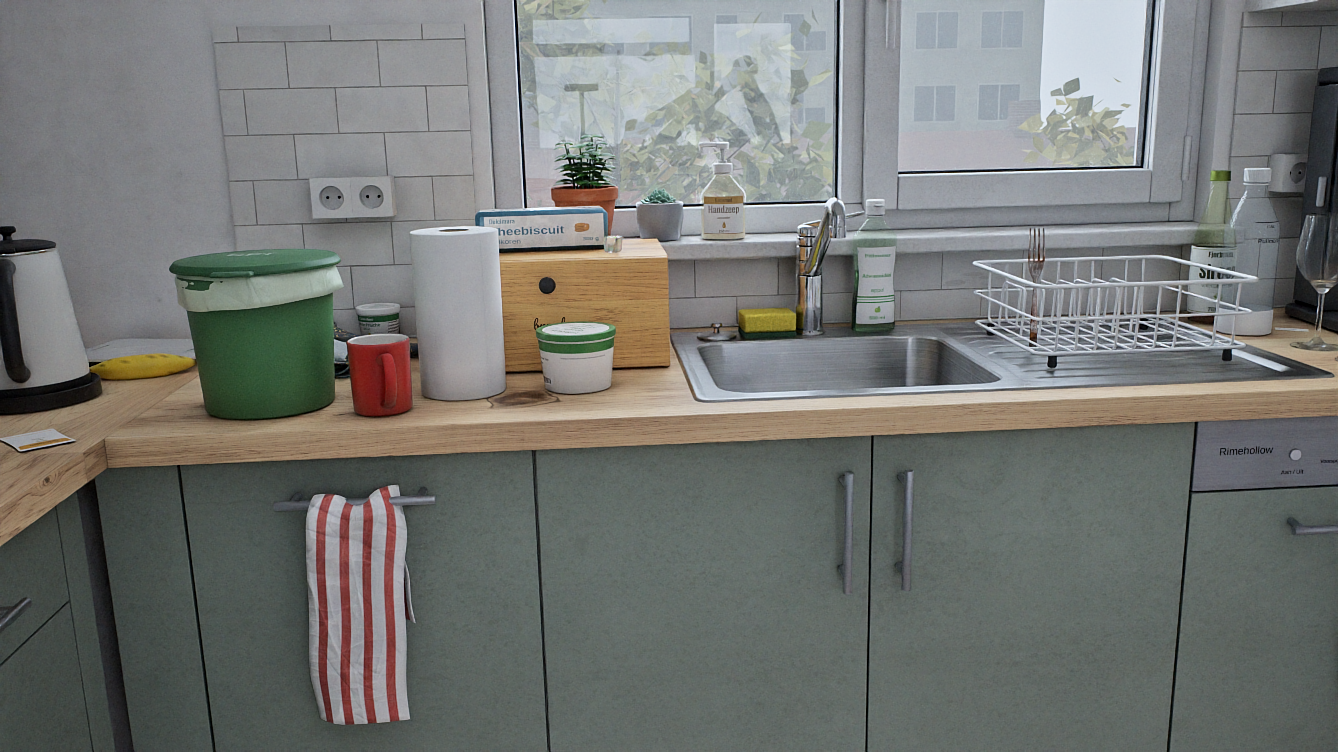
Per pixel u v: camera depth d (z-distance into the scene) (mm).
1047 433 1537
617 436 1447
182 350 1843
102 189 1920
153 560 1474
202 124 1910
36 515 1219
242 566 1486
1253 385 1540
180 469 1451
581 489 1501
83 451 1340
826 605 1568
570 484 1498
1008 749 1642
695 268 2023
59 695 1339
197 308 1432
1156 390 1524
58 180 1911
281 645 1515
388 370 1421
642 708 1580
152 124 1903
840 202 1704
